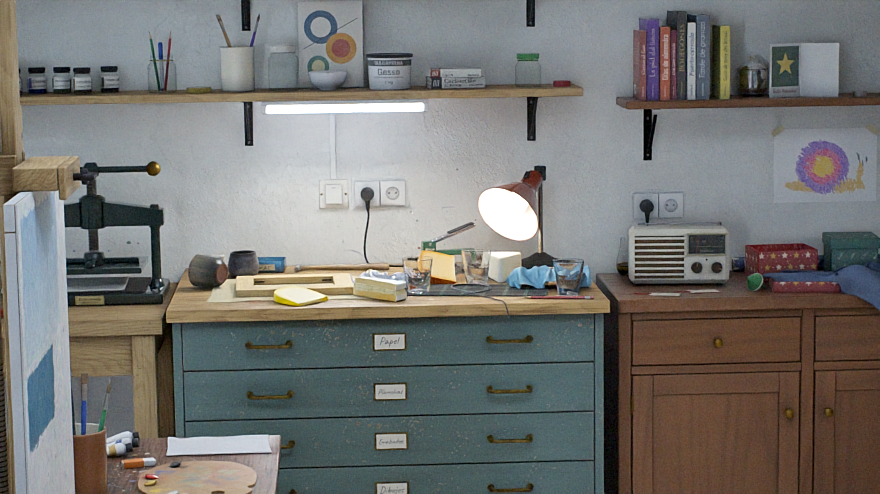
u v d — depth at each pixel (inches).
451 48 222.53
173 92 216.56
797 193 226.99
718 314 209.88
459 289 205.79
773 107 225.54
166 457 153.65
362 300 200.45
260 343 197.91
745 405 211.68
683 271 216.27
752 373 210.98
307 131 222.86
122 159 222.10
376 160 223.75
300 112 214.22
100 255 212.36
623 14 223.12
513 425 200.54
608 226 226.30
